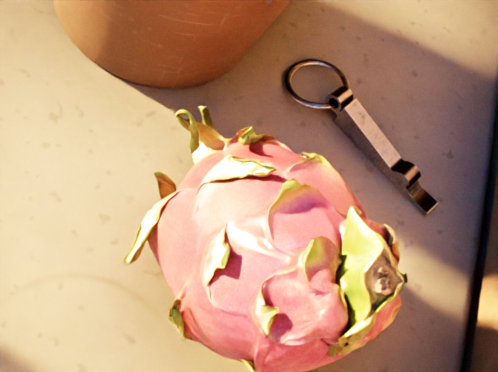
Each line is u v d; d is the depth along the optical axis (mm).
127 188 335
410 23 433
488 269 370
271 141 313
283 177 268
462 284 368
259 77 383
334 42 409
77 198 326
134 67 346
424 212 377
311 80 393
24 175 323
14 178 321
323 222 251
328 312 232
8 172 321
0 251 306
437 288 363
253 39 348
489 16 457
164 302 318
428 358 345
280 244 246
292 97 384
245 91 377
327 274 236
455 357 350
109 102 351
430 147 398
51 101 342
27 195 320
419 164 391
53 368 293
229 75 378
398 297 264
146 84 358
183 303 271
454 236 379
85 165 334
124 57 341
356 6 425
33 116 336
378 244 231
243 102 374
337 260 243
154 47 329
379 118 396
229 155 275
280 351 248
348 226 244
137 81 356
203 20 309
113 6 313
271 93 381
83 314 306
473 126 414
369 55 413
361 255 238
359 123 377
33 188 322
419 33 432
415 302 356
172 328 315
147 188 338
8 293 300
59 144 334
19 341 293
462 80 427
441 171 394
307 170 273
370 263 229
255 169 268
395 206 376
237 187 268
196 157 329
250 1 302
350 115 376
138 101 356
